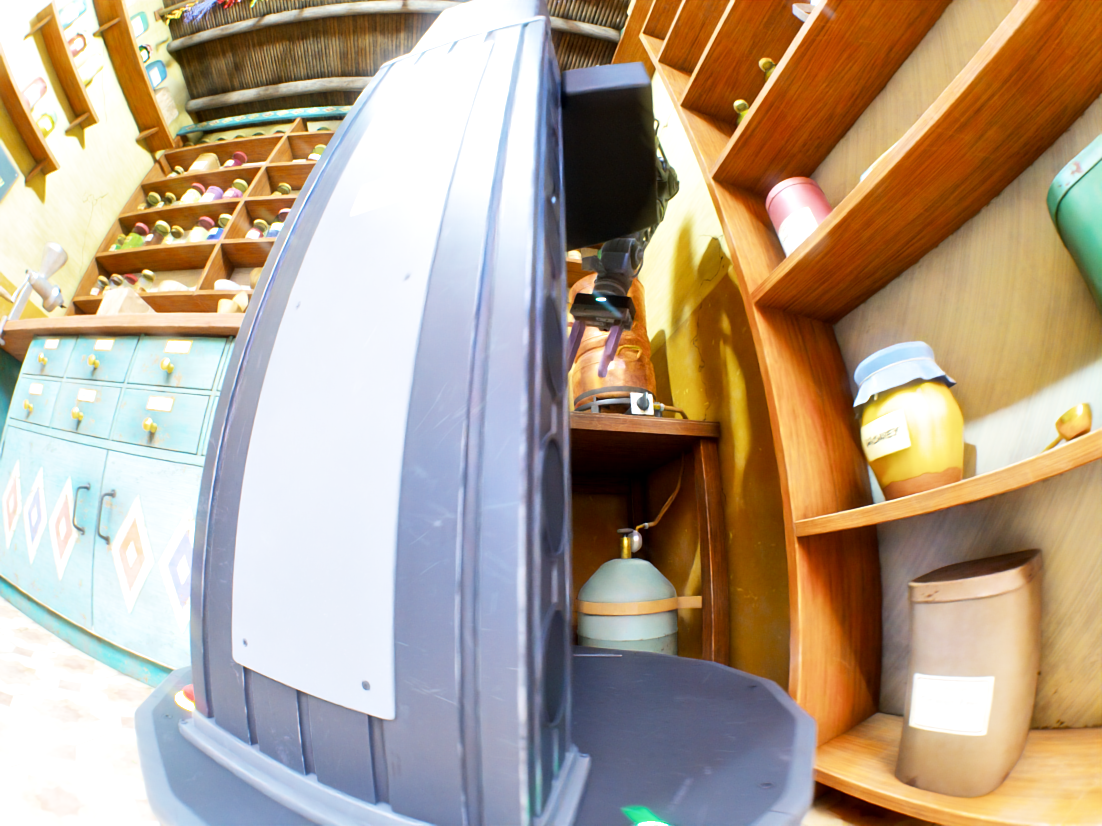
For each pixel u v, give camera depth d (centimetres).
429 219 21.8
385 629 14.1
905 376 33.4
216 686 14.4
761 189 66.8
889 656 38.8
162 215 118.1
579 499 133.5
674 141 120.9
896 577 41.7
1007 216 25.2
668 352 124.7
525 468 15.7
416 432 17.1
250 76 132.5
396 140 27.1
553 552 18.8
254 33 109.4
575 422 86.0
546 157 26.8
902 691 34.3
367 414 17.8
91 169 79.3
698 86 70.9
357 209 24.2
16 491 38.8
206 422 63.5
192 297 109.2
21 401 45.5
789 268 47.3
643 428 89.1
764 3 47.9
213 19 90.6
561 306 27.8
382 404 17.8
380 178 25.2
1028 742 11.4
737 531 83.3
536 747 13.4
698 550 97.9
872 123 44.0
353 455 17.2
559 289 27.5
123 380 59.6
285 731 13.1
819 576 42.3
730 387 91.4
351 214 24.2
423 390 17.8
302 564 15.8
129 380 60.1
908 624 37.4
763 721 22.6
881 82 38.4
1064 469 13.3
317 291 22.0
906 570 40.3
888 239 38.7
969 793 11.2
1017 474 17.6
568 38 145.0
